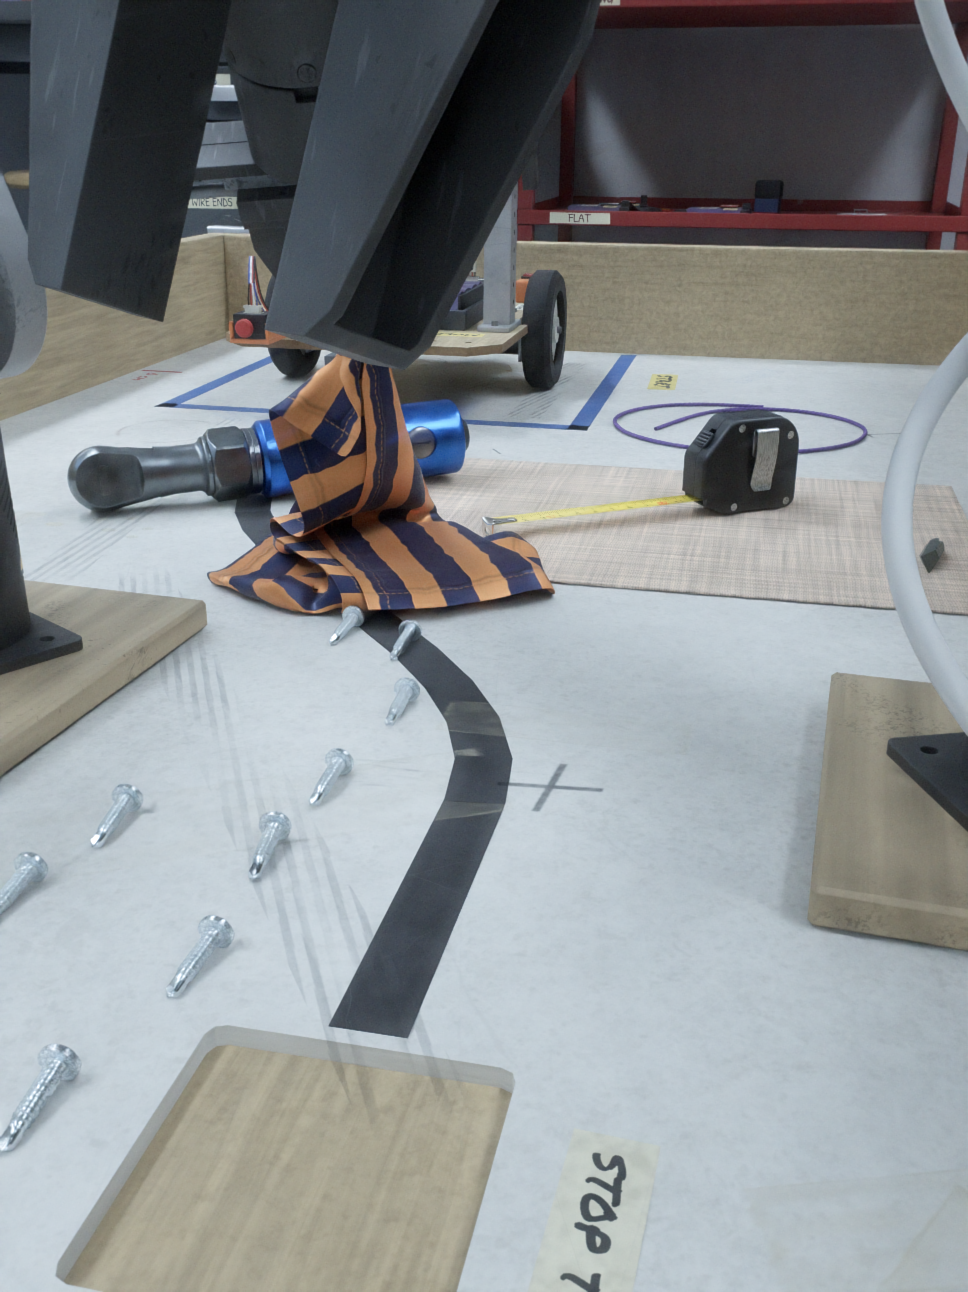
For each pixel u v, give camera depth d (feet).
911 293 3.641
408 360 0.753
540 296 3.175
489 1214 0.807
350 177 0.682
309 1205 0.836
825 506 2.298
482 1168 0.866
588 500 2.326
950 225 7.201
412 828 1.246
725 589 1.882
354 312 0.749
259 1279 0.784
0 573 1.497
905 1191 0.828
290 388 3.323
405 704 1.493
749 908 1.123
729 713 1.496
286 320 0.707
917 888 1.077
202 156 1.521
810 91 8.629
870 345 3.715
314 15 1.309
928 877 1.093
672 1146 0.861
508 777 1.343
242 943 1.070
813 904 1.083
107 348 3.376
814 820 1.266
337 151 0.690
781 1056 0.945
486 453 2.679
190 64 0.876
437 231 0.737
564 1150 0.857
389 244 0.755
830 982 1.027
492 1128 0.901
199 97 0.888
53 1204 0.813
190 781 1.333
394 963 1.044
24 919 1.101
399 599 1.755
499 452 2.688
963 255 3.578
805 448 2.736
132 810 1.271
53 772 1.350
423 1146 0.885
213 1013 0.986
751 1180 0.835
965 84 1.190
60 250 0.854
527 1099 0.901
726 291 3.747
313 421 1.800
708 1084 0.917
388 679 1.581
